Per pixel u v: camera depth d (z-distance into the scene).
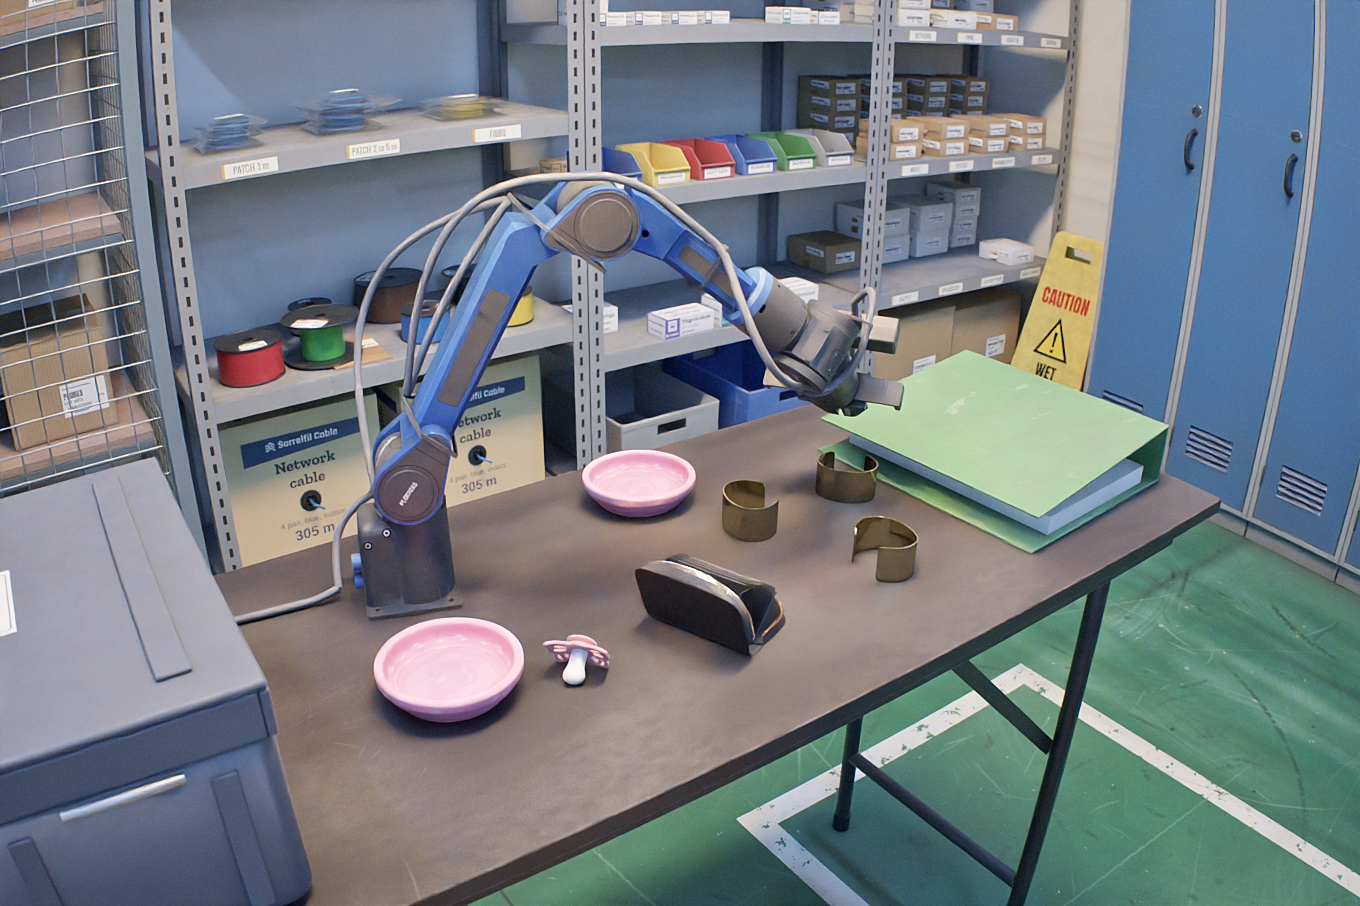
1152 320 2.733
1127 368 2.843
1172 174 2.554
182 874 0.588
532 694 0.869
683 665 0.907
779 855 1.705
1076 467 1.134
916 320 3.123
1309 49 2.097
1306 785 1.776
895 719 2.024
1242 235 2.429
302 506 2.280
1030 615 0.991
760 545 1.092
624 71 2.717
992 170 3.587
